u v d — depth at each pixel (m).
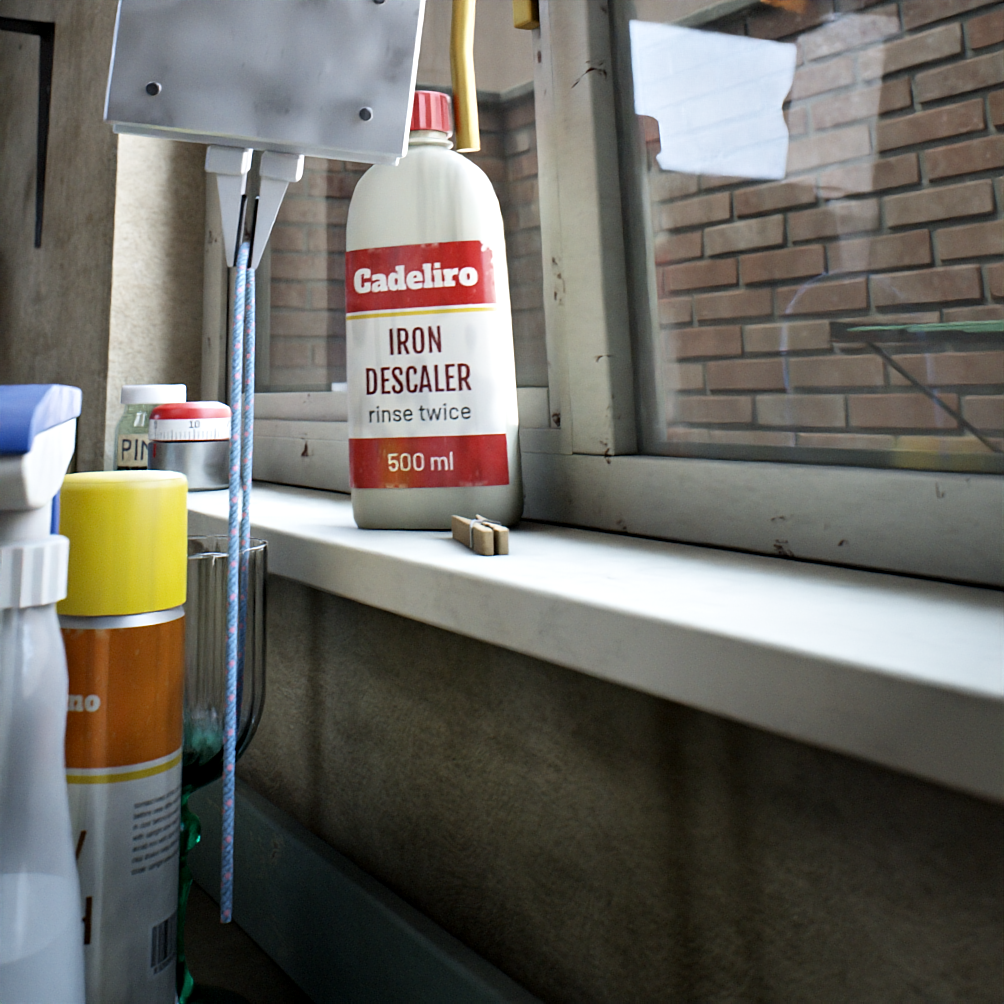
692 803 0.394
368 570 0.542
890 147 2.321
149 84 0.537
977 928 0.304
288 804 0.655
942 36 2.242
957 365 2.141
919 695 0.292
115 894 0.450
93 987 0.440
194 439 0.890
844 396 2.356
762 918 0.364
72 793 0.457
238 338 0.520
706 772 0.390
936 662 0.305
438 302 0.635
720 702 0.348
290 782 0.656
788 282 2.517
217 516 0.714
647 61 2.993
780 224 2.543
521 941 0.464
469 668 0.516
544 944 0.452
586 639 0.404
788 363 2.492
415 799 0.543
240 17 0.542
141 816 0.460
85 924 0.445
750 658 0.340
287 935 0.586
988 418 2.078
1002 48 2.139
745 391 2.589
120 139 1.157
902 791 0.327
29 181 1.468
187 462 0.885
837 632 0.344
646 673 0.376
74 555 0.482
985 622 0.354
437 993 0.468
